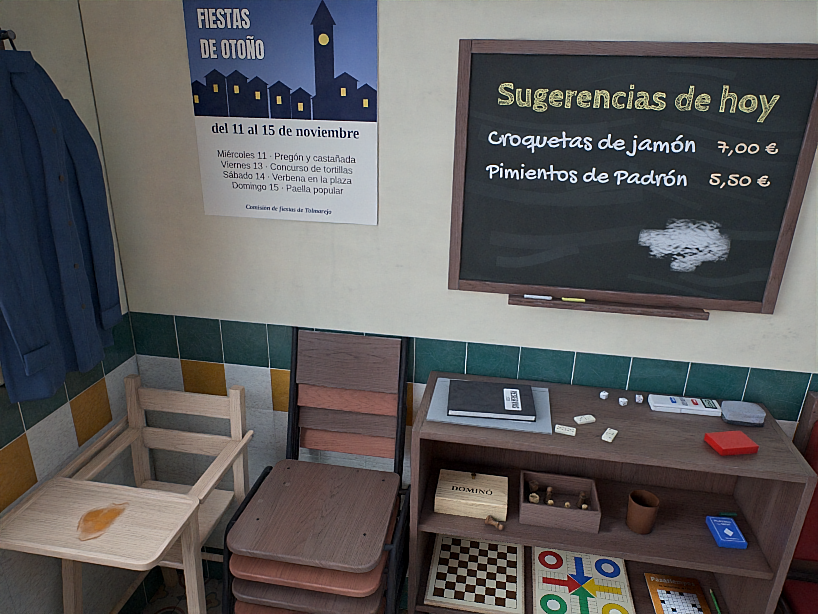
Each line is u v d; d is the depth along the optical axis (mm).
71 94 1515
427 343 1681
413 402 1759
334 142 1521
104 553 1284
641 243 1466
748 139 1344
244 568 1437
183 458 1987
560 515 1504
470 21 1373
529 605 1630
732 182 1381
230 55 1488
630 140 1387
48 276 1379
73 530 1347
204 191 1630
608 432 1406
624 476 1699
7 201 1214
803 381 1535
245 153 1572
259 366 1806
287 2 1421
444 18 1380
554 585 1681
